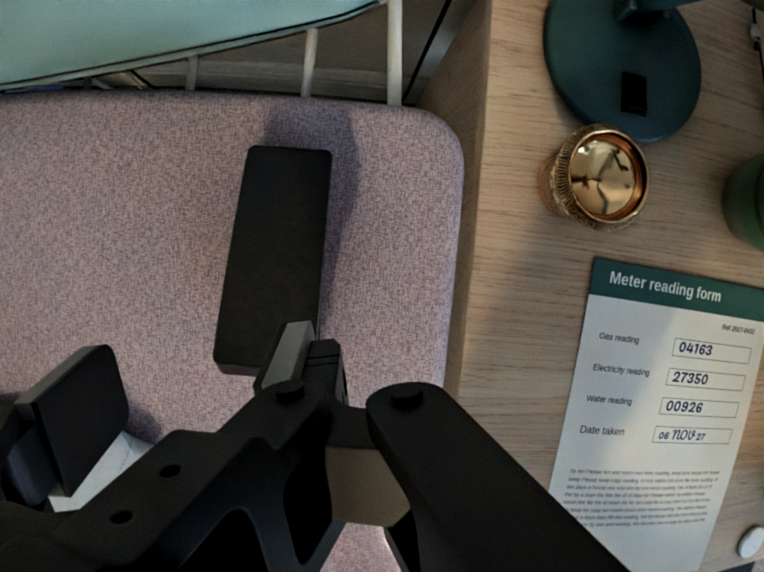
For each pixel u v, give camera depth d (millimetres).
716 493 472
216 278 286
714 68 433
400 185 288
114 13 234
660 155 437
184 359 289
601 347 448
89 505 52
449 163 288
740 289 451
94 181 277
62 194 276
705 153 440
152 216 281
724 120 438
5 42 230
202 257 285
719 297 450
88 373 118
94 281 282
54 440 100
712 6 428
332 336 293
